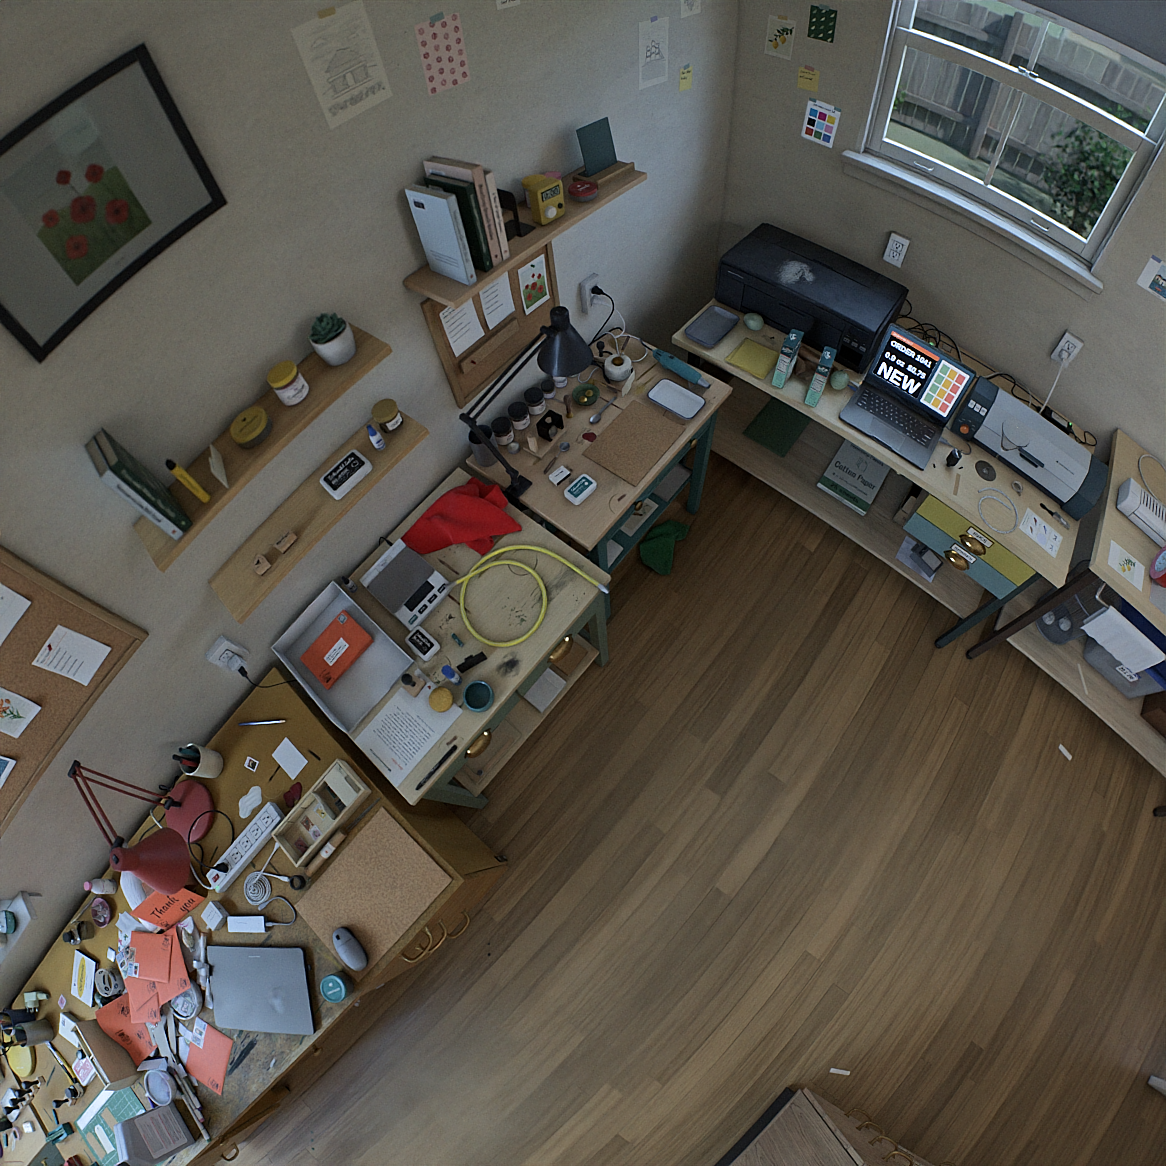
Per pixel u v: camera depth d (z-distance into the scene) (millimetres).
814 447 2191
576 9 894
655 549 2281
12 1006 1020
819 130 1414
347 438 1263
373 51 696
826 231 1716
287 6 538
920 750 1836
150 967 1070
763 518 2315
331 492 1173
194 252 718
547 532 1522
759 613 2141
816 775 1858
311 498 1200
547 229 1130
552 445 1636
